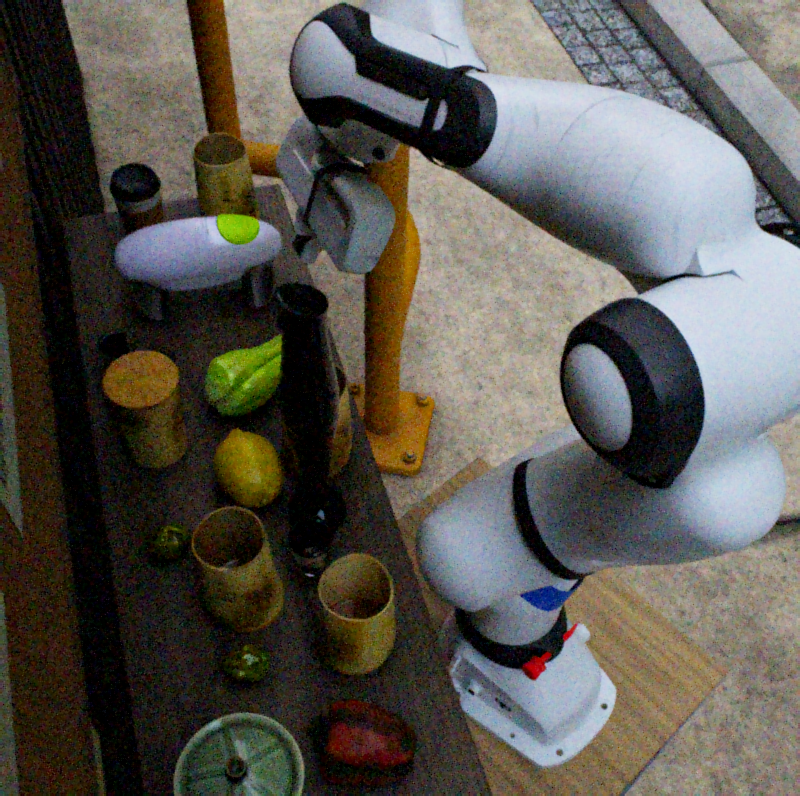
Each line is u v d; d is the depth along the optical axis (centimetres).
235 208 129.0
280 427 114.7
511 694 105.4
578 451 74.5
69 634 62.7
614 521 68.0
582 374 56.3
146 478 109.6
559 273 266.4
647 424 54.0
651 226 57.1
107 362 113.5
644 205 57.0
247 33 331.5
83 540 90.5
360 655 91.7
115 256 116.5
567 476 73.9
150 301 124.5
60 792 50.2
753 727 191.1
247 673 93.5
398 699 95.2
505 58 328.4
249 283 126.4
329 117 78.1
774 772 185.9
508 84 65.9
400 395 234.2
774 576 211.8
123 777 82.9
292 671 96.5
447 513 84.1
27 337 72.9
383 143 92.7
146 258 114.7
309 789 89.7
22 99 124.1
